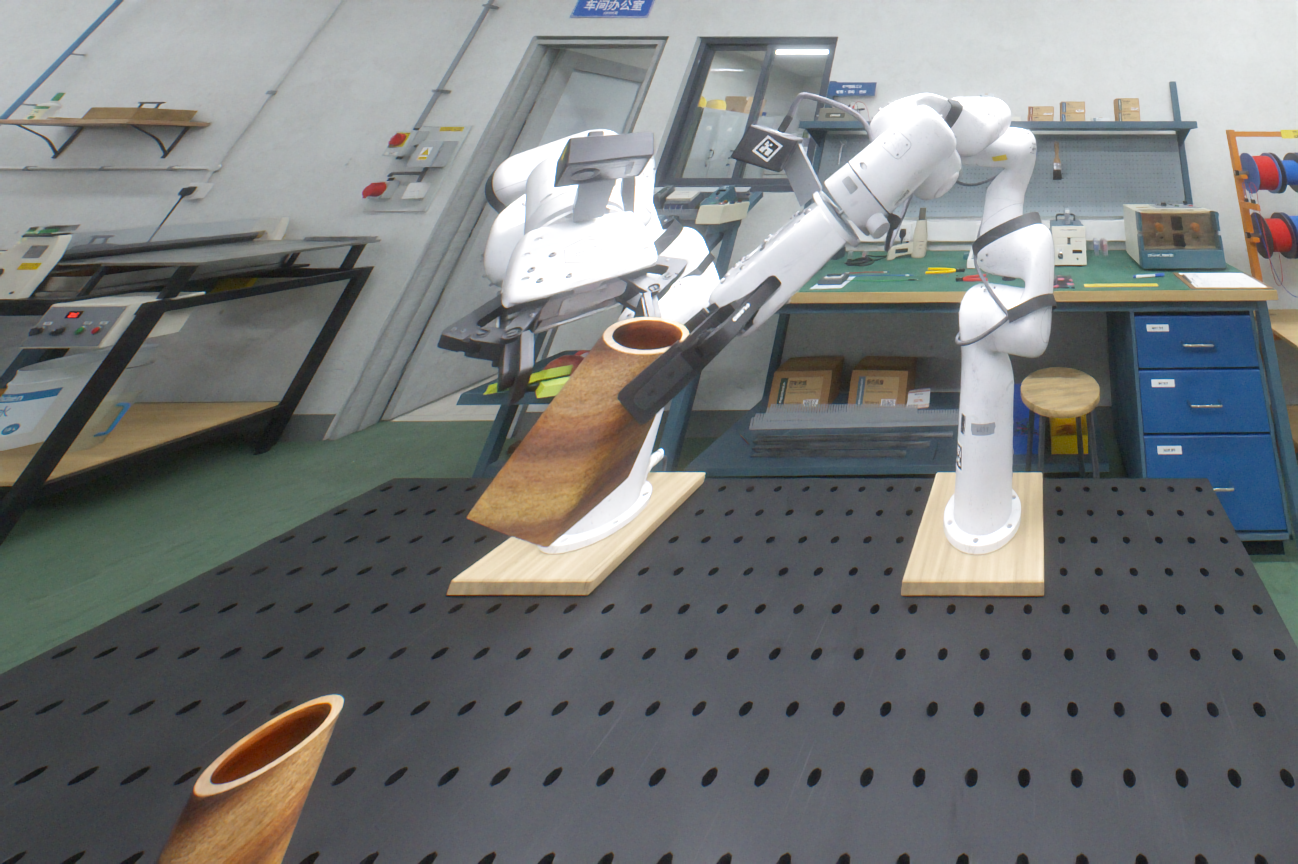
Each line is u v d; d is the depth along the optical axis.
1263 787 0.366
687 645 0.473
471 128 2.462
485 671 0.449
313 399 1.959
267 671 0.449
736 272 0.339
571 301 0.374
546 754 0.387
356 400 1.965
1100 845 0.335
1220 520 0.635
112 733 0.401
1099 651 0.467
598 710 0.417
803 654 0.464
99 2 2.750
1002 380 0.663
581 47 2.740
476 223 2.614
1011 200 0.800
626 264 0.402
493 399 1.478
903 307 1.561
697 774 0.374
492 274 0.451
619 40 2.698
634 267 0.404
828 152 2.419
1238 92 2.621
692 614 0.505
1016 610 0.509
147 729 0.404
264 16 2.728
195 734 0.400
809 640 0.478
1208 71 2.673
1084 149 2.447
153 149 2.391
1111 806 0.355
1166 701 0.424
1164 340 1.542
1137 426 1.462
